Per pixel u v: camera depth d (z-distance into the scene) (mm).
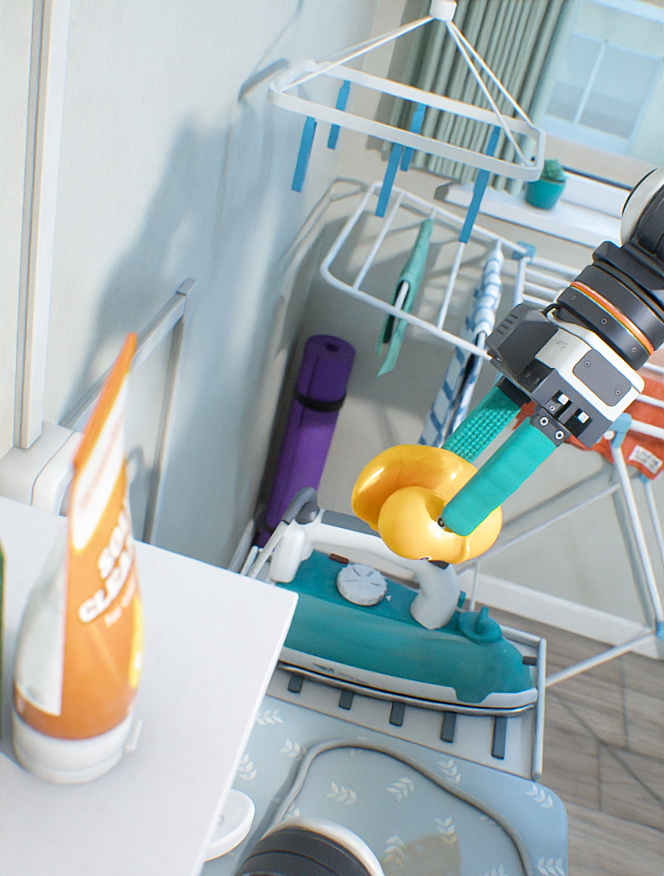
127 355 250
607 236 1813
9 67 497
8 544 377
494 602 2381
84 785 299
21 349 621
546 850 779
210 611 374
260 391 1785
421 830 767
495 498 520
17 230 568
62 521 396
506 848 772
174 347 1017
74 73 576
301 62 1047
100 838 286
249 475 2014
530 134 1066
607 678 2273
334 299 2038
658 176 523
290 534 847
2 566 258
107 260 739
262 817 742
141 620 282
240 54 925
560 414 506
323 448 2108
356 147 1855
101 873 277
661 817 1967
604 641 2379
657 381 1491
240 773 770
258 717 821
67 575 232
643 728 2165
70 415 758
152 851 287
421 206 1892
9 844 278
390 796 787
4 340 598
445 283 1969
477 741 883
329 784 782
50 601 245
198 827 297
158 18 683
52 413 725
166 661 349
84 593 242
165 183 822
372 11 1668
